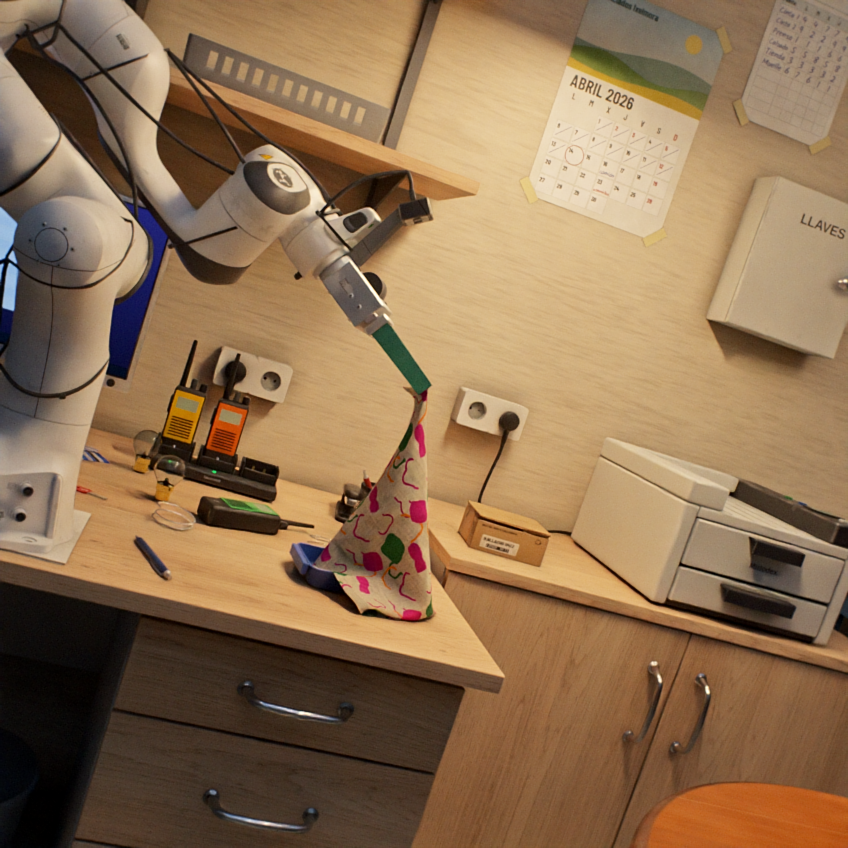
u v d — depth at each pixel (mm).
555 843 1683
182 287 1813
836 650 1790
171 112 1754
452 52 1837
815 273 1981
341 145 1554
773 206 1935
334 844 1251
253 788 1214
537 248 1941
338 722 1178
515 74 1869
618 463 1899
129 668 1153
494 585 1571
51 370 1087
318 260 1300
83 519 1260
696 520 1654
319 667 1203
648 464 1791
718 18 1932
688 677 1678
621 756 1679
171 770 1187
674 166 1967
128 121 1207
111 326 1537
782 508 1867
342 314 1884
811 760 1764
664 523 1687
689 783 1718
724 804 1005
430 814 1622
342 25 1788
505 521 1645
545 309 1967
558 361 1993
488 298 1938
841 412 2152
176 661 1164
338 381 1906
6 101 1062
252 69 1516
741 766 1734
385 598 1297
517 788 1648
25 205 1120
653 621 1638
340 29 1788
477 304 1936
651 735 1684
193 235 1260
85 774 1301
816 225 1961
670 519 1673
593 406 2027
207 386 1675
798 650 1709
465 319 1936
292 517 1633
